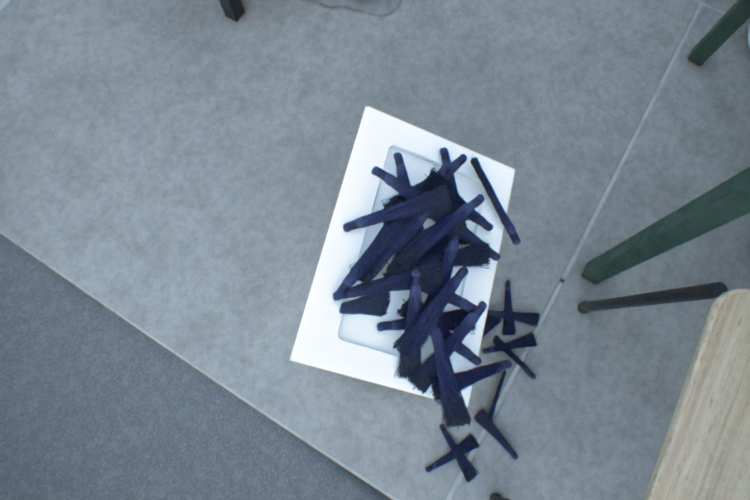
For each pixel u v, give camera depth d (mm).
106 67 1273
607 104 1236
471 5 1320
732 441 593
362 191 569
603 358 1064
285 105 1238
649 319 1087
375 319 554
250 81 1258
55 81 1263
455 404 524
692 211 715
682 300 728
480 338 585
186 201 1169
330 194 1172
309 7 1321
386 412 1036
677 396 1041
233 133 1217
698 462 587
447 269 560
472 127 1219
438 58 1274
